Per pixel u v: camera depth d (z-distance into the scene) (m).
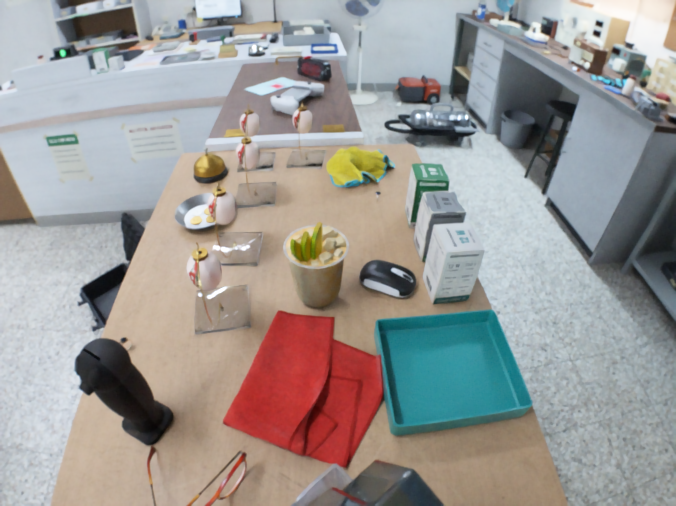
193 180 0.916
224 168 0.920
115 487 0.383
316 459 0.428
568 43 2.470
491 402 0.480
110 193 2.061
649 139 1.405
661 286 1.599
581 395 1.332
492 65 2.881
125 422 0.444
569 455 1.149
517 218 2.235
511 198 2.400
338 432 0.455
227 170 0.937
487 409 0.472
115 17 3.138
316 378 0.512
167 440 0.439
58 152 1.850
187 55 1.756
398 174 0.933
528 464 0.410
